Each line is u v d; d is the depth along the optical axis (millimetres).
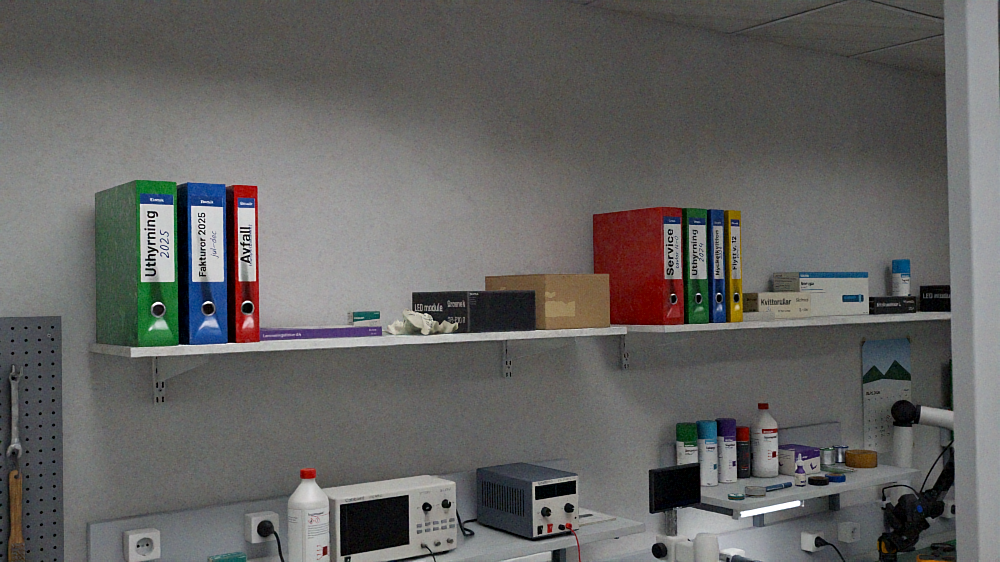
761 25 3282
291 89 2484
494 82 2835
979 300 1036
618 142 3097
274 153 2456
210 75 2369
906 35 3451
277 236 2456
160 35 2304
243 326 2076
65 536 2166
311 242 2507
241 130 2409
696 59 3299
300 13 2502
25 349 2104
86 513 2191
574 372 2979
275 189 2455
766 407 3307
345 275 2558
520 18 2891
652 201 3173
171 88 2316
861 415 3762
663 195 3201
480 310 2425
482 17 2816
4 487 2076
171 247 1995
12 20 2127
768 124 3496
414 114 2684
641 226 2824
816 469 3353
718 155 3349
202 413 2341
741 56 3424
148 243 1969
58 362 2141
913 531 3429
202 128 2355
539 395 2903
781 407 3504
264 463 2425
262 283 2431
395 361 2636
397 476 2632
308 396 2494
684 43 3269
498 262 2830
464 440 2753
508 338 2434
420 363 2679
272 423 2439
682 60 3262
